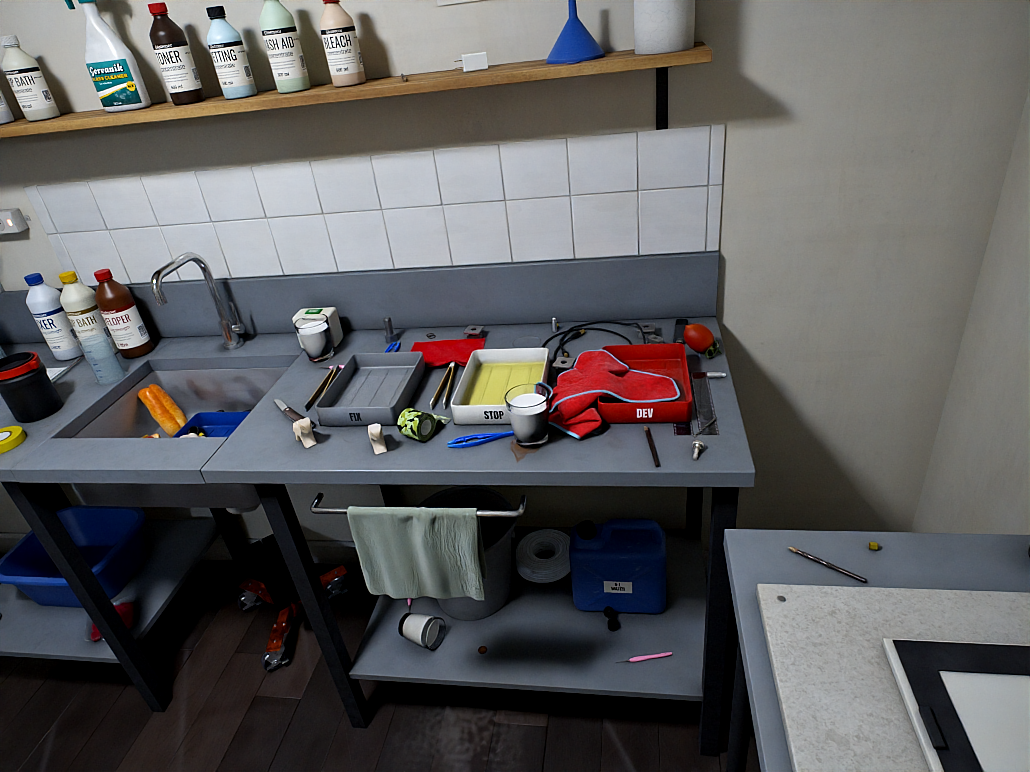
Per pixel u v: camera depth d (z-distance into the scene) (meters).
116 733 1.834
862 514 1.876
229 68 1.365
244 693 1.897
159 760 1.751
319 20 1.404
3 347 1.961
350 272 1.699
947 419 1.645
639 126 1.422
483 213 1.569
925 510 1.782
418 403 1.415
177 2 1.427
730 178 1.451
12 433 1.466
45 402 1.542
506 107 1.441
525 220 1.563
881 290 1.532
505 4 1.338
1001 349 1.396
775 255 1.525
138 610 1.921
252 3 1.406
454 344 1.625
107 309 1.705
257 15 1.417
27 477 1.381
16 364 1.541
